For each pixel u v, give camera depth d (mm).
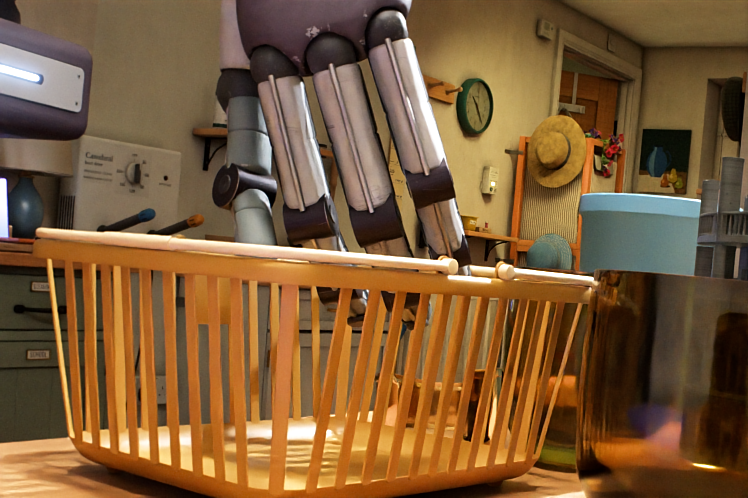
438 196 405
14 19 879
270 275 314
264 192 408
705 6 5328
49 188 3113
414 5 4502
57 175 3006
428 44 4614
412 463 377
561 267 5085
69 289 374
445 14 4694
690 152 6272
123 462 372
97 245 357
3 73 810
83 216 3116
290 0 387
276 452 330
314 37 389
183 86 3504
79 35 3139
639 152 6417
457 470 399
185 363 3545
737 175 435
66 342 2698
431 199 405
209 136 3577
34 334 2616
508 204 5300
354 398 346
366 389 503
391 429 492
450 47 4753
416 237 4691
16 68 823
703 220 455
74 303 374
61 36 3086
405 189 4588
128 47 3297
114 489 369
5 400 2570
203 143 3607
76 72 893
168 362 348
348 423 347
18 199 2854
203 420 3510
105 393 2823
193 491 360
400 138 401
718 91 6382
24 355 2596
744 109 3731
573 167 5081
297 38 387
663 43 6233
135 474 377
